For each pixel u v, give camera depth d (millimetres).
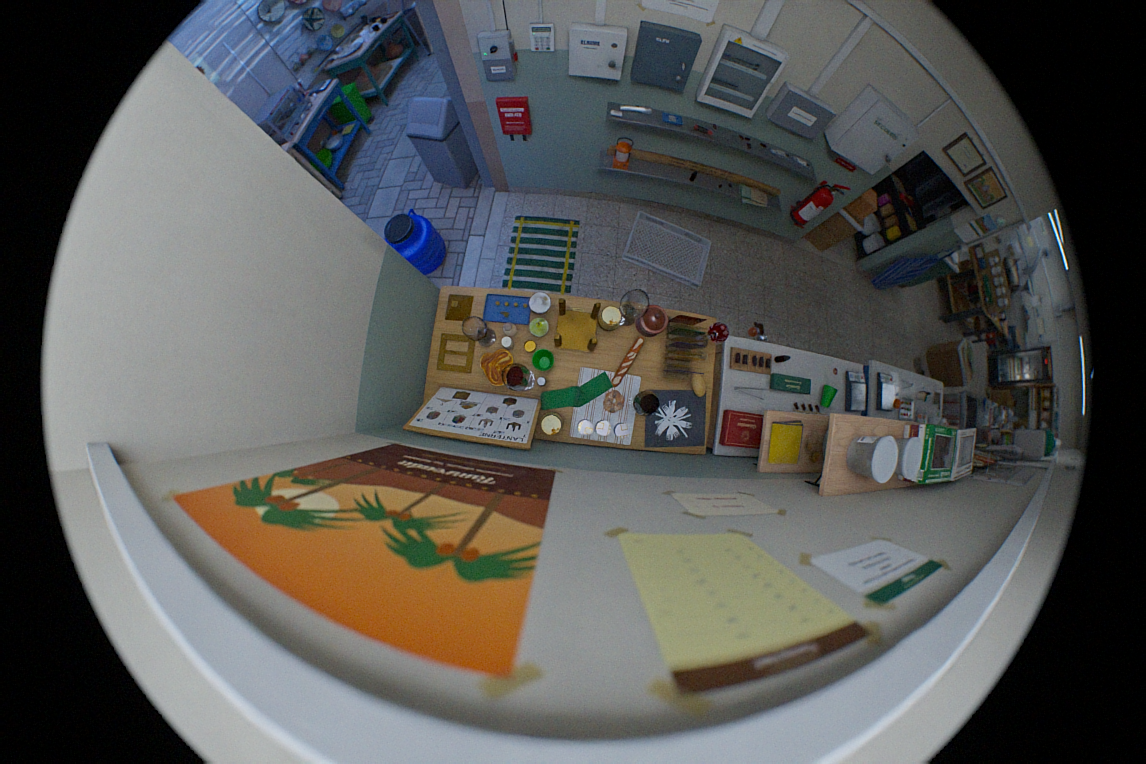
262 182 339
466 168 2045
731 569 309
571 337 1291
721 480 809
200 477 235
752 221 2078
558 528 428
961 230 873
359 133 2282
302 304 558
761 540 394
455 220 2214
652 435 1273
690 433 1274
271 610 124
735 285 2193
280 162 361
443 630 180
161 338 201
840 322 2188
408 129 1562
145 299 154
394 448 734
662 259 2194
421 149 1764
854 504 520
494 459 825
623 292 2184
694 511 533
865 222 2012
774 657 148
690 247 2207
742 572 298
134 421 145
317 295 604
